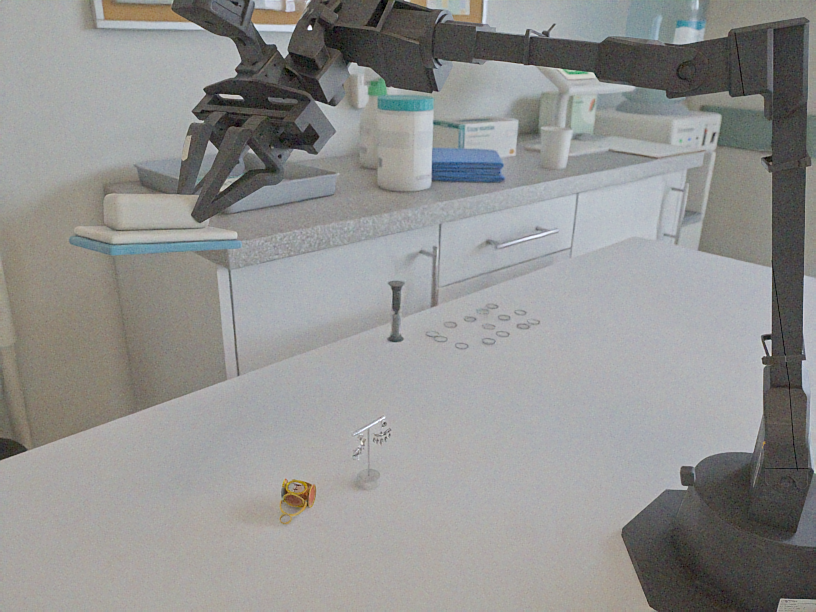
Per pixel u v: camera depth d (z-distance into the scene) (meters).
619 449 0.762
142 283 1.254
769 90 0.427
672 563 0.585
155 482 0.692
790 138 0.454
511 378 0.915
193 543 0.611
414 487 0.692
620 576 0.583
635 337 1.048
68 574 0.573
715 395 0.882
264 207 1.143
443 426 0.800
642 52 0.449
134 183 1.306
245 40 0.532
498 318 1.105
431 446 0.761
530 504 0.670
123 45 1.248
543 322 1.096
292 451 0.747
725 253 2.696
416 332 1.050
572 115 1.933
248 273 1.033
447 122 1.594
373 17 0.564
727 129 2.558
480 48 0.527
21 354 1.289
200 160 0.553
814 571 0.509
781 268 0.482
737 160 2.577
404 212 1.155
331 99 0.584
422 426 0.799
